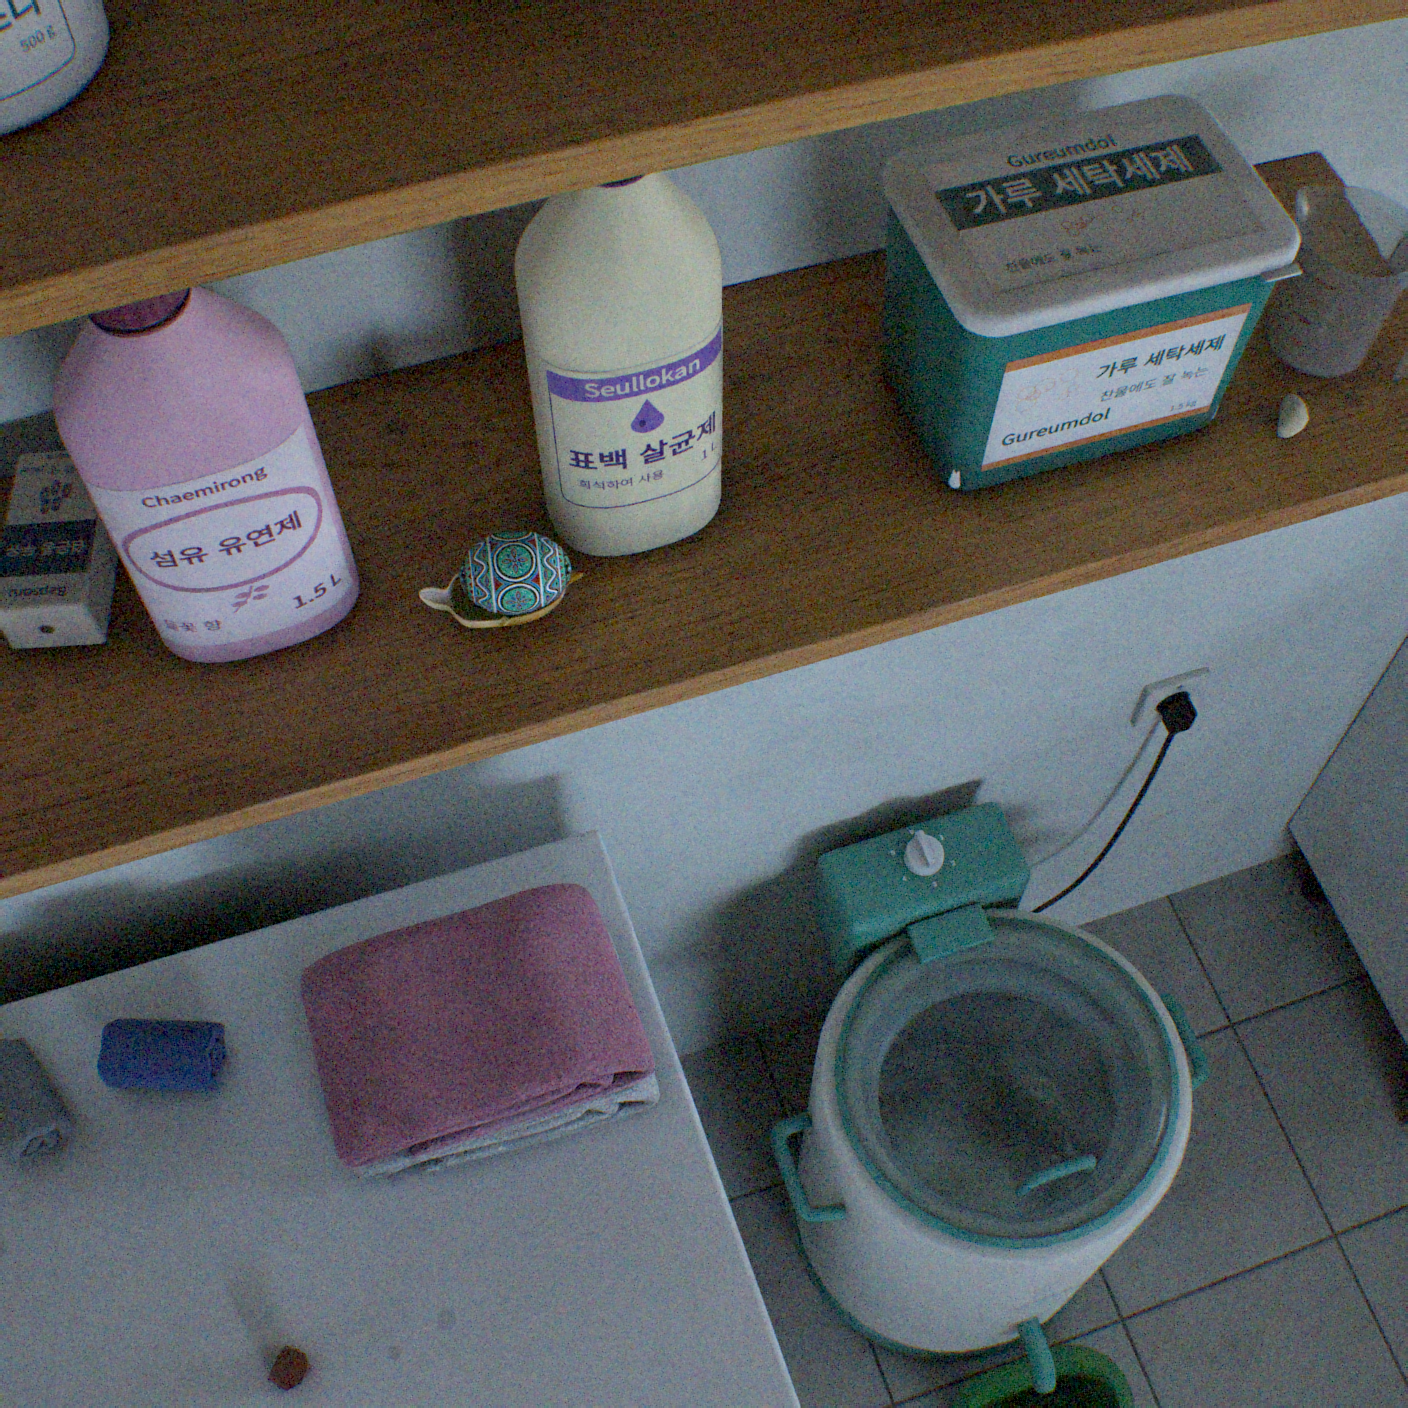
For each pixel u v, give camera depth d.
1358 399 0.968
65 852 0.822
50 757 0.849
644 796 1.537
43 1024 1.310
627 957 1.340
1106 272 0.812
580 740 1.414
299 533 0.811
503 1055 1.188
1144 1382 1.966
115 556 0.897
